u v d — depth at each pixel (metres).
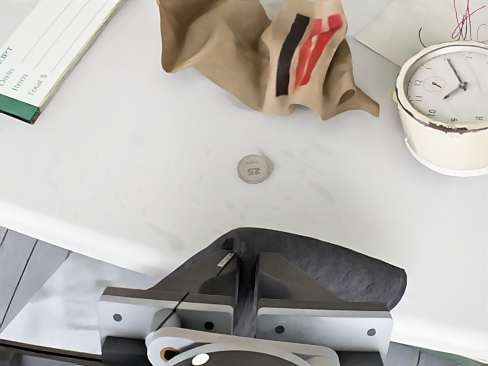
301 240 0.260
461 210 0.367
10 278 1.112
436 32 0.455
